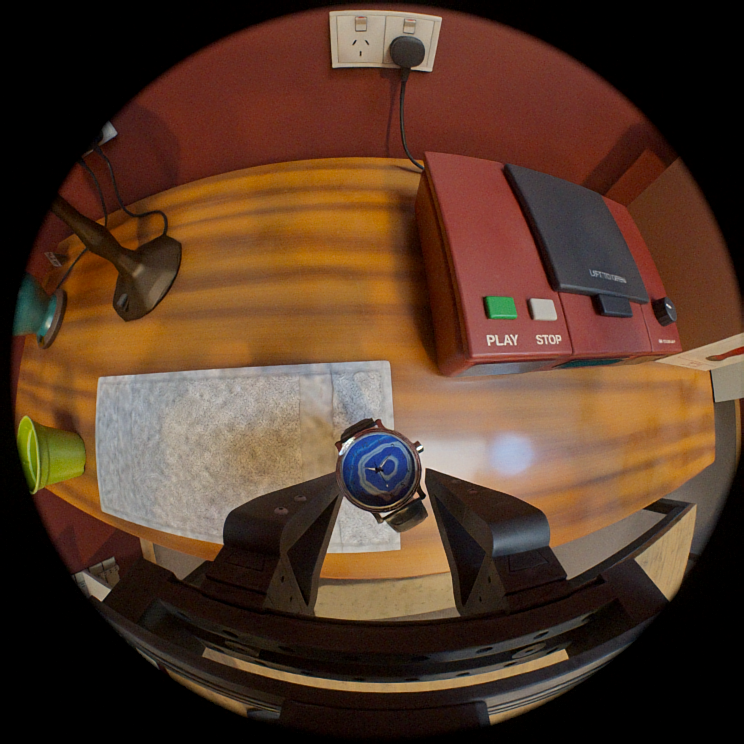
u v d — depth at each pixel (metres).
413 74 0.175
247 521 0.061
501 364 0.172
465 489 0.092
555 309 0.160
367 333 0.238
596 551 0.875
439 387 0.231
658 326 0.168
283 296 0.241
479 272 0.161
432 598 0.618
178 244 0.242
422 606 0.611
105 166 0.184
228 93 0.168
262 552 0.057
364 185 0.277
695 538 0.856
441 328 0.203
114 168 0.198
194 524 0.189
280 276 0.246
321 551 0.089
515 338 0.153
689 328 0.187
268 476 0.205
